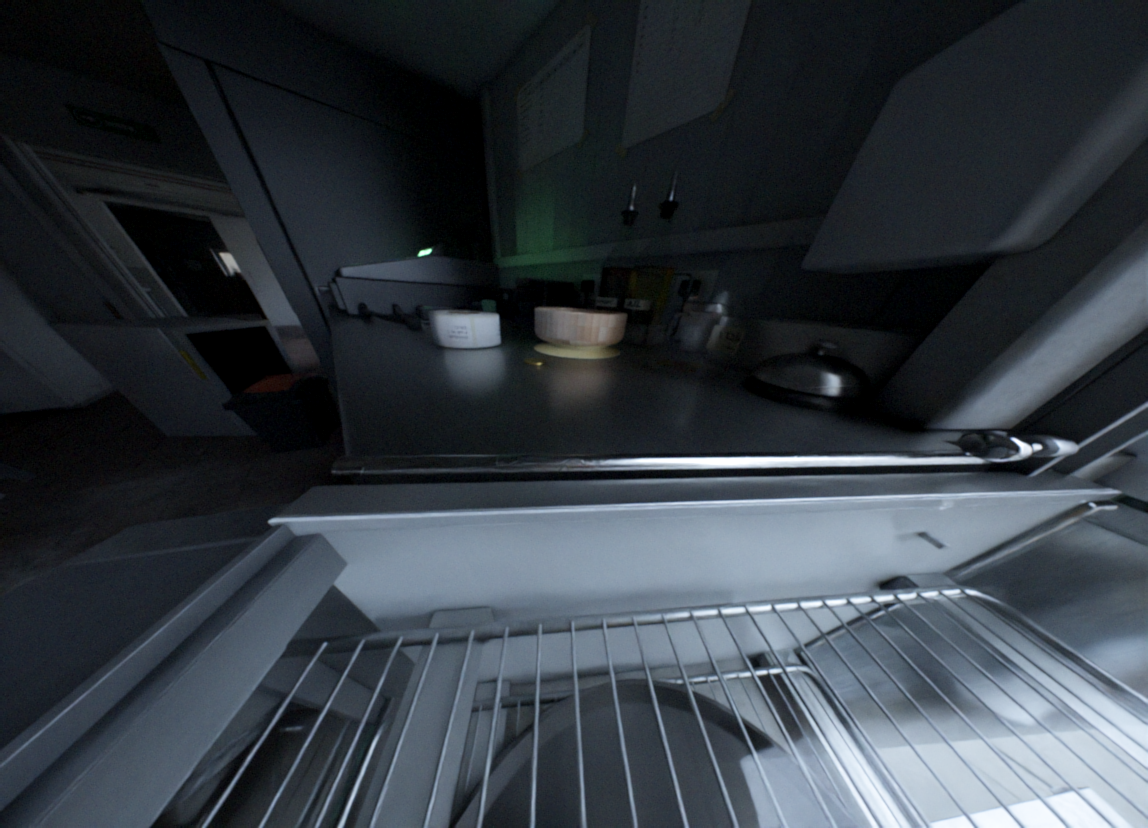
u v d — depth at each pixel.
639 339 0.427
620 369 0.278
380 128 0.703
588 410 0.171
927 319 0.321
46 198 1.648
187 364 1.300
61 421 1.609
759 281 0.433
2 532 0.932
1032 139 0.123
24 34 1.302
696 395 0.213
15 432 1.480
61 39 1.317
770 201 0.393
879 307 0.346
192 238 5.696
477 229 0.648
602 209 0.611
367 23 0.605
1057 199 0.119
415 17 0.585
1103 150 0.110
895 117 0.173
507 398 0.182
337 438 1.622
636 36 0.451
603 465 0.113
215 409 1.448
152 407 1.404
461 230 0.712
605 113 0.536
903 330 0.329
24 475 1.154
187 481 1.213
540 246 0.817
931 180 0.155
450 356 0.285
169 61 0.504
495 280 0.735
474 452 0.119
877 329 0.345
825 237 0.215
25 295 1.675
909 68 0.279
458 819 0.165
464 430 0.137
